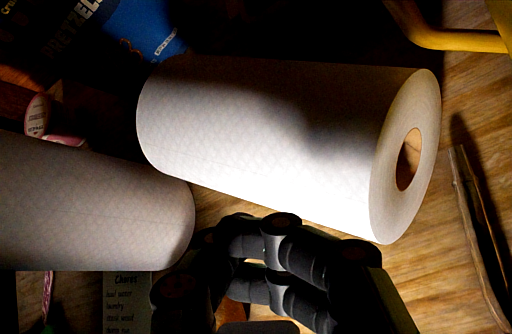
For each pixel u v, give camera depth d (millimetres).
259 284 228
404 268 361
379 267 180
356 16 419
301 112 297
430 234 353
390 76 282
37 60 519
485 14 350
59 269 419
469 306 329
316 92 297
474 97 347
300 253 197
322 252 191
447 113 357
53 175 374
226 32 519
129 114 609
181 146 373
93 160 425
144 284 542
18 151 359
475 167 340
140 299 543
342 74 300
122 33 496
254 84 331
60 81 733
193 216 506
